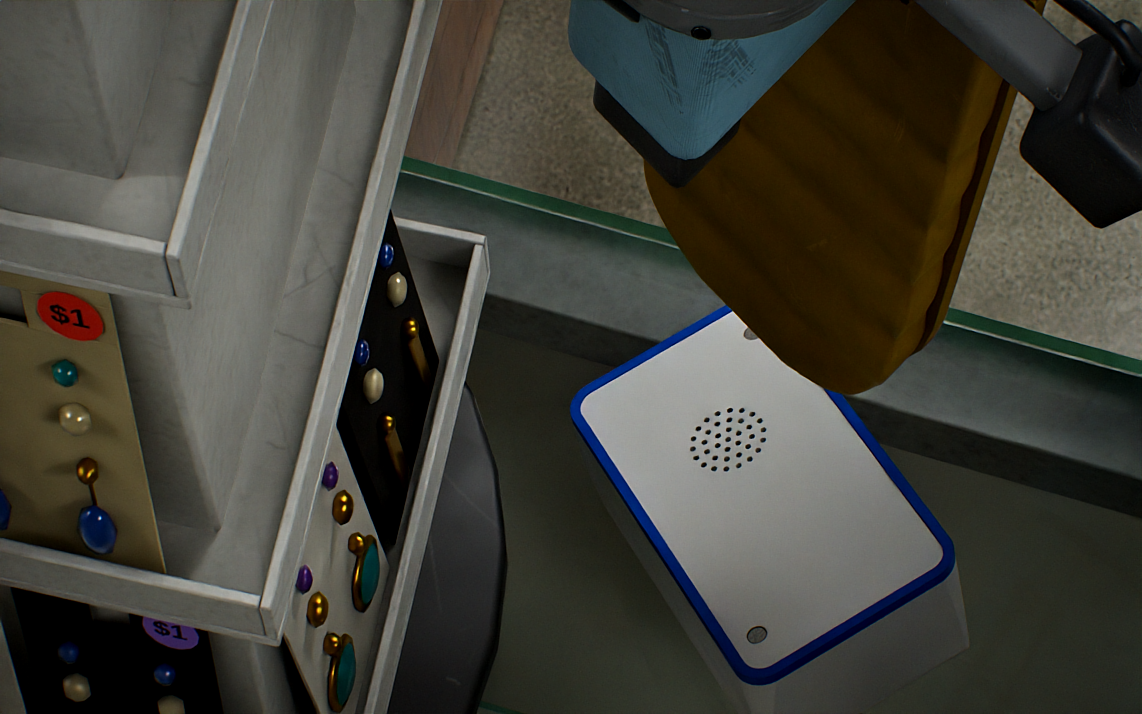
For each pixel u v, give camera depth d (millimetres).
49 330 708
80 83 632
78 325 703
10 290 706
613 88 697
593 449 952
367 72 829
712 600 902
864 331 828
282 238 794
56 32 619
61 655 838
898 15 734
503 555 961
